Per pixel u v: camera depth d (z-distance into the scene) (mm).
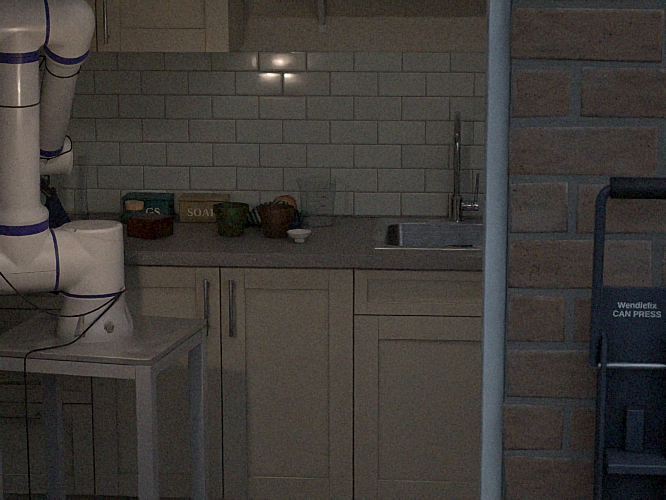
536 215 2133
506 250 2164
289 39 5161
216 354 4775
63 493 4520
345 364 4749
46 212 4031
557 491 2202
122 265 4136
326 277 4704
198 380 4330
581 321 2157
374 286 4705
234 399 4797
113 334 4104
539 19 2083
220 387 4793
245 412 4802
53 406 4450
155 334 4172
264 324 4754
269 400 4797
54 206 4622
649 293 2132
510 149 2121
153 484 3990
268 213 4854
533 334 2164
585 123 2107
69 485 4891
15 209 3977
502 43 2112
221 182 5259
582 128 2108
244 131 5221
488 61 2120
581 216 2128
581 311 2154
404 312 4705
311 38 5155
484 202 2280
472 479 4793
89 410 4840
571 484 2199
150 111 5234
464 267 4624
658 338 2143
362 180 5221
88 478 4882
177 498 4940
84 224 4132
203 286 4738
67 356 3980
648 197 2046
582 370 2168
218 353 4774
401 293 4703
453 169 5125
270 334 4758
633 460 2118
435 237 5119
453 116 5157
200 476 4382
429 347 4727
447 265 4627
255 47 5175
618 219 2126
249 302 4745
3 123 3909
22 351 4009
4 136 3919
